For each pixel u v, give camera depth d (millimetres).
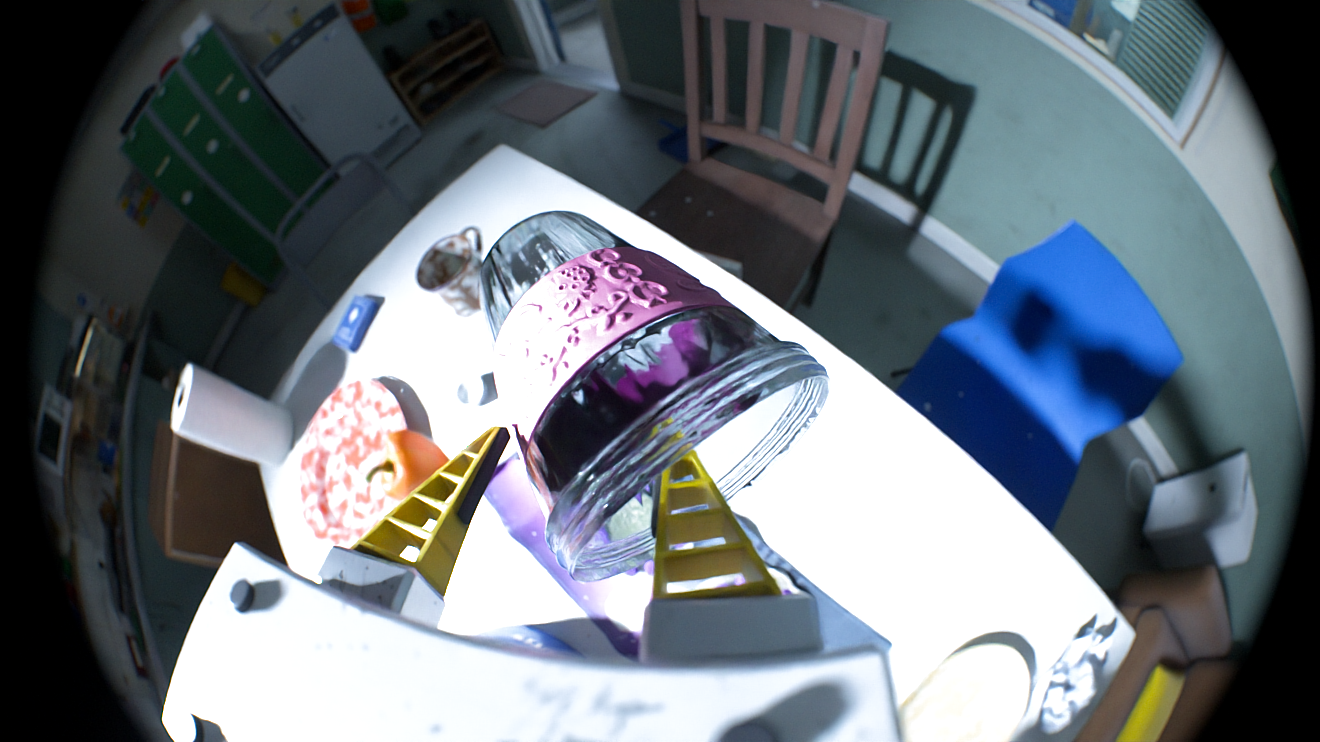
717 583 340
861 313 1211
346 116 1545
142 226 732
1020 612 270
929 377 646
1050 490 521
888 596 314
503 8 1734
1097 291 386
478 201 594
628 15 1347
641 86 1741
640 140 1672
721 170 910
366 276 580
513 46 2081
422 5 1628
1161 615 300
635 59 1597
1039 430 574
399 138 1960
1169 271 464
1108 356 411
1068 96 479
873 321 1195
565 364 97
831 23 466
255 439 400
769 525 360
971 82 704
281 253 721
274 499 442
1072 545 791
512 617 352
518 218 558
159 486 337
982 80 671
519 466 413
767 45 1108
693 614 55
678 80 1561
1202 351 416
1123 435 861
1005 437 595
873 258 1282
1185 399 542
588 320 102
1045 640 244
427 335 502
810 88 1158
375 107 1664
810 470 374
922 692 257
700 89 746
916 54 765
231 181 1147
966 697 243
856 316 1210
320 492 421
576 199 554
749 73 660
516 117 1934
